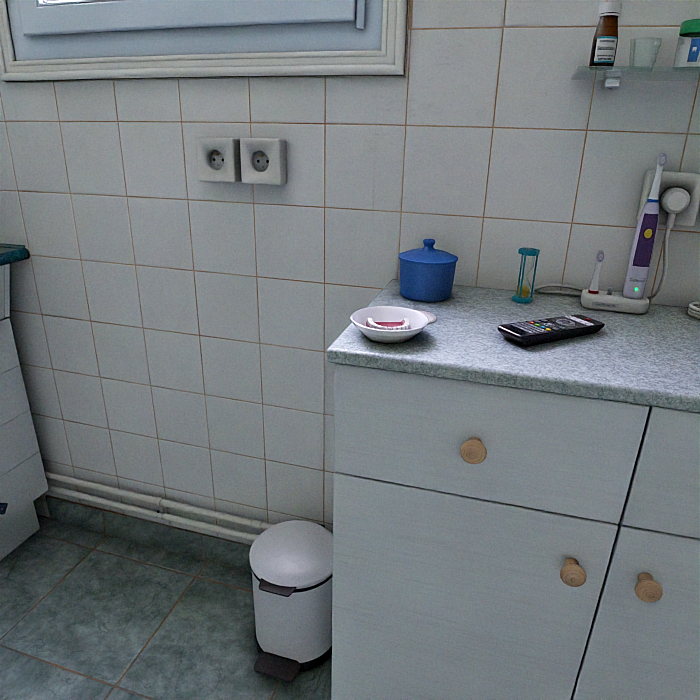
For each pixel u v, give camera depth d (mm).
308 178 1038
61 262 1278
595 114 866
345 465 773
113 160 1142
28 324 1379
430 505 756
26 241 1285
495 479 712
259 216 1094
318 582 1108
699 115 826
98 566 1462
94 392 1397
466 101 913
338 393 733
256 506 1377
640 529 682
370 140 980
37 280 1318
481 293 969
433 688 884
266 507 1369
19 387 1393
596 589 729
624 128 861
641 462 648
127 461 1453
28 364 1430
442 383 685
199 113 1052
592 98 860
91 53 1064
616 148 875
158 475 1438
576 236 940
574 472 677
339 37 927
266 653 1180
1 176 1239
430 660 863
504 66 878
